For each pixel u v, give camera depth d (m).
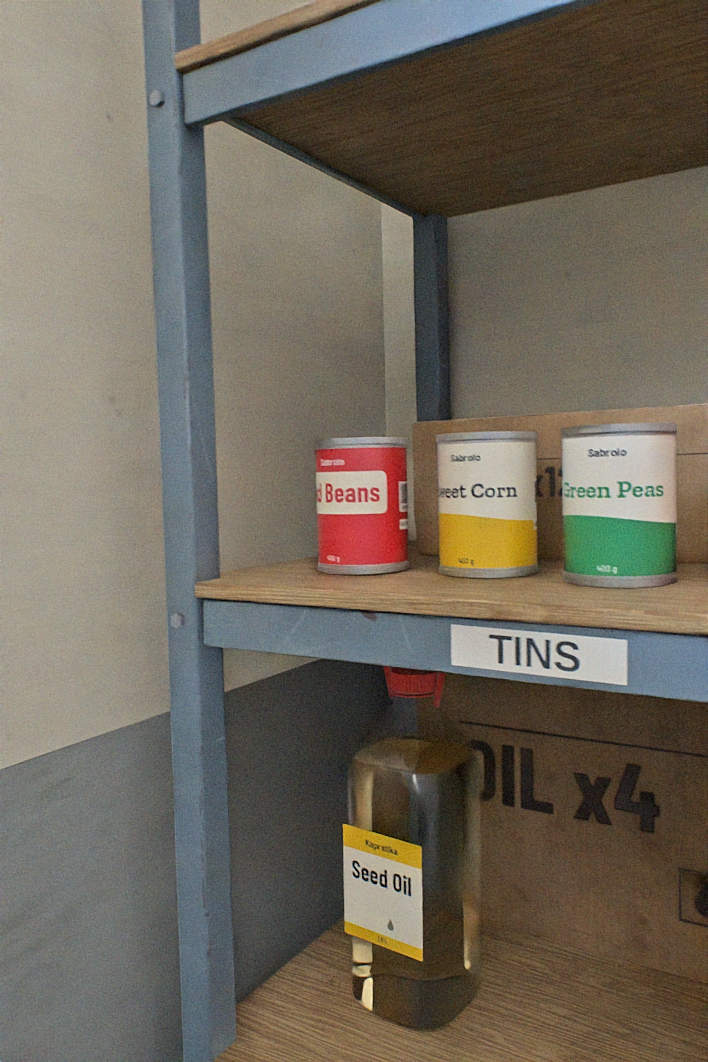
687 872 0.764
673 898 0.772
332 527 0.683
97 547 0.704
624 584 0.565
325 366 0.982
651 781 0.775
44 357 0.657
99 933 0.709
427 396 1.009
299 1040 0.701
